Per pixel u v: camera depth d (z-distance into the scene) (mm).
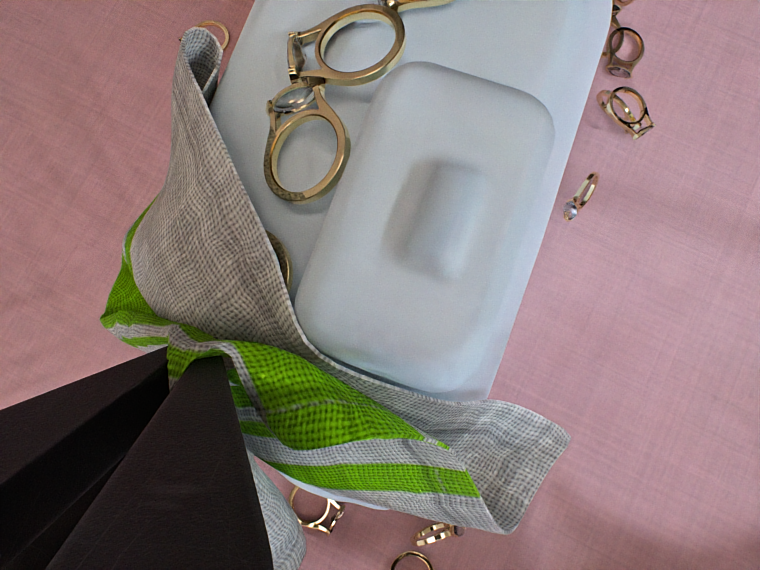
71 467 63
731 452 245
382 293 86
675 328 255
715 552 239
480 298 85
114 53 288
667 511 242
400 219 87
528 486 127
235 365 84
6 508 53
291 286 112
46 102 285
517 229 88
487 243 86
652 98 274
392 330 85
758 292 256
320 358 88
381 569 242
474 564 241
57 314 266
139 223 144
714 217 263
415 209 87
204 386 74
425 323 85
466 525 116
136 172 277
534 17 120
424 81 91
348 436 82
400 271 86
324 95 110
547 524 243
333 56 120
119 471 55
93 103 284
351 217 88
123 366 80
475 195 86
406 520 245
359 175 90
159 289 115
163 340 103
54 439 60
